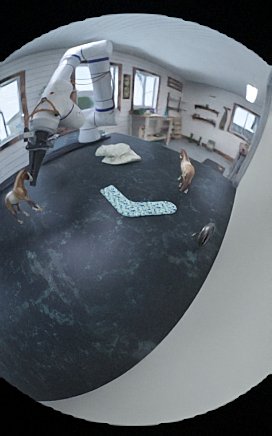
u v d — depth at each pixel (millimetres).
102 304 273
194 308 239
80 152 811
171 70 1630
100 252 365
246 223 267
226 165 2845
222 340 82
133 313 264
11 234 365
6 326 147
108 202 493
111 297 287
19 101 643
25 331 169
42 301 248
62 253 350
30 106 817
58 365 129
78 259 345
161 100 2416
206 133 3246
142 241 396
